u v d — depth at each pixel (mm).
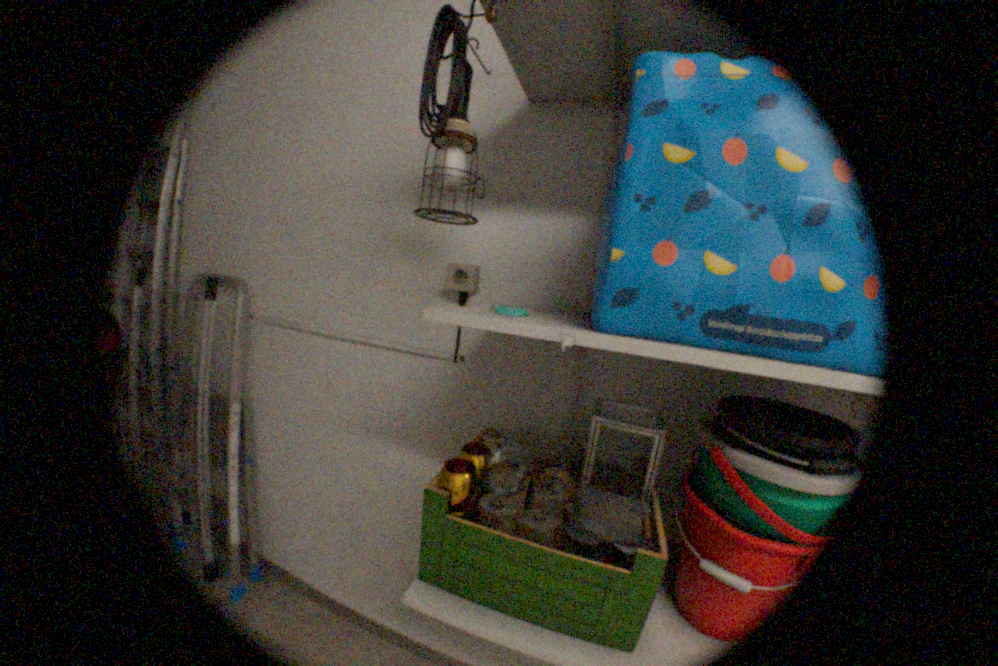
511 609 537
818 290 323
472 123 844
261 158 1102
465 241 880
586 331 422
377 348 1003
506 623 526
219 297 1238
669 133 372
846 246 306
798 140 310
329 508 1141
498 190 839
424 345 949
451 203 883
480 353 896
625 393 786
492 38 803
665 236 380
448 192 883
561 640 500
